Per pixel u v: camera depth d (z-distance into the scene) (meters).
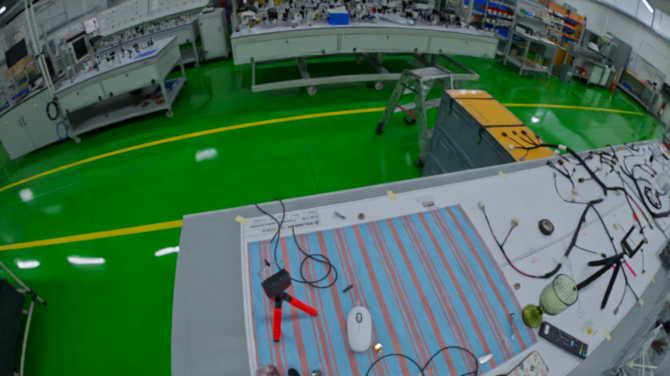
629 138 3.305
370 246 0.759
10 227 1.750
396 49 3.149
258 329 0.586
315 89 3.414
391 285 0.672
